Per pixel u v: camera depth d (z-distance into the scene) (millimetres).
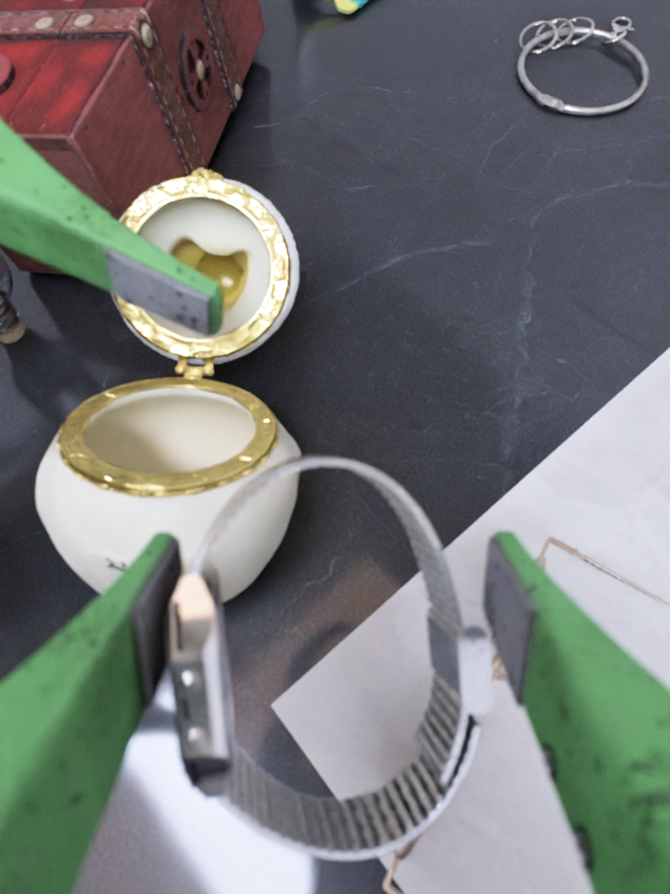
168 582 100
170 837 203
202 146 323
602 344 287
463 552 243
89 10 259
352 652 227
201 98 314
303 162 350
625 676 69
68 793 65
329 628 232
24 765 58
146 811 206
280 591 238
